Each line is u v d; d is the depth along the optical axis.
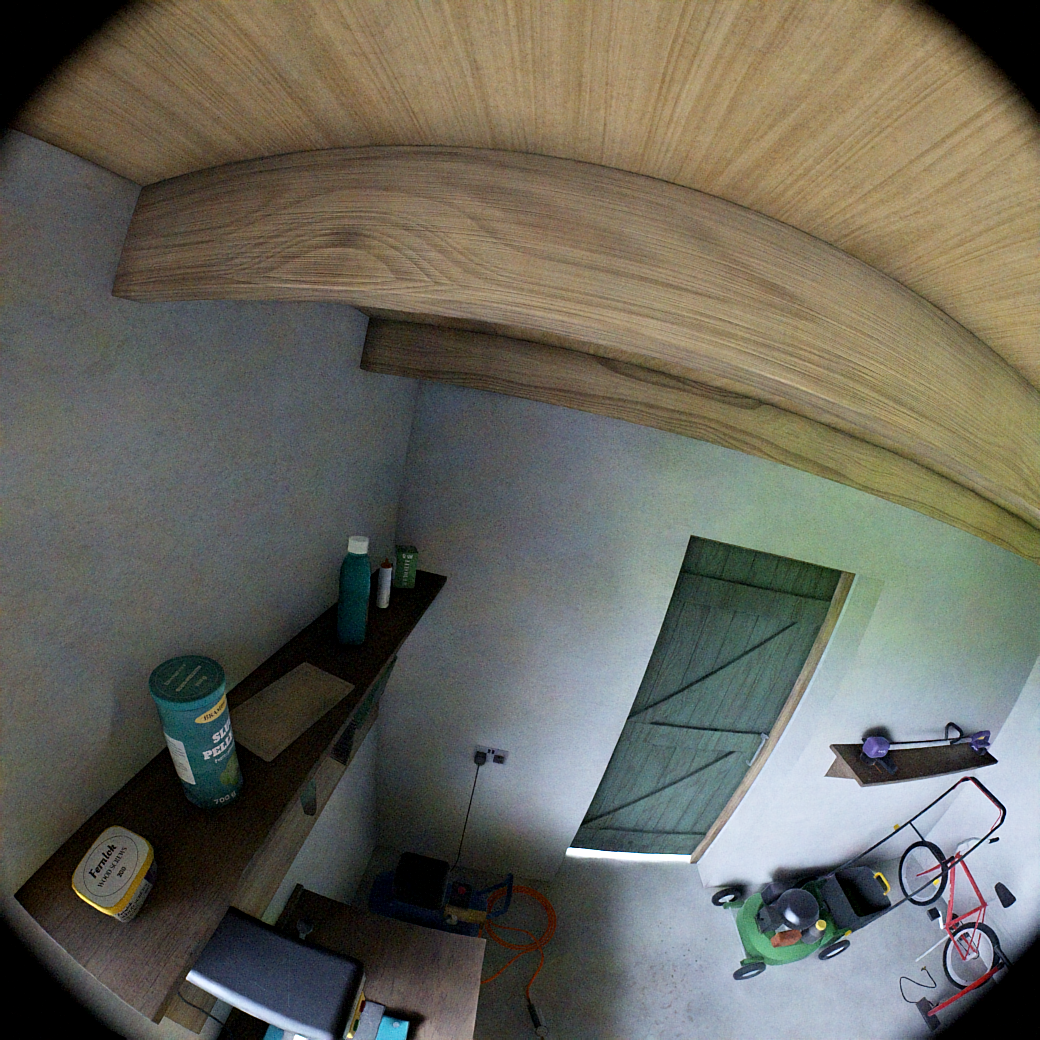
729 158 0.168
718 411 0.803
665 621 1.603
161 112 0.126
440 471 1.290
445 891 1.211
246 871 0.300
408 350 0.812
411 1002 0.575
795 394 0.253
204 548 0.477
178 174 0.212
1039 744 1.082
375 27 0.103
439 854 1.720
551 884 1.712
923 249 0.160
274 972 0.284
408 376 0.835
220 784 0.357
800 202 0.181
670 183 0.209
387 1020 0.497
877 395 0.229
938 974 0.664
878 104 0.082
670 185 0.210
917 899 1.235
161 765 0.373
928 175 0.103
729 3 0.067
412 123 0.187
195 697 0.325
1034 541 0.791
